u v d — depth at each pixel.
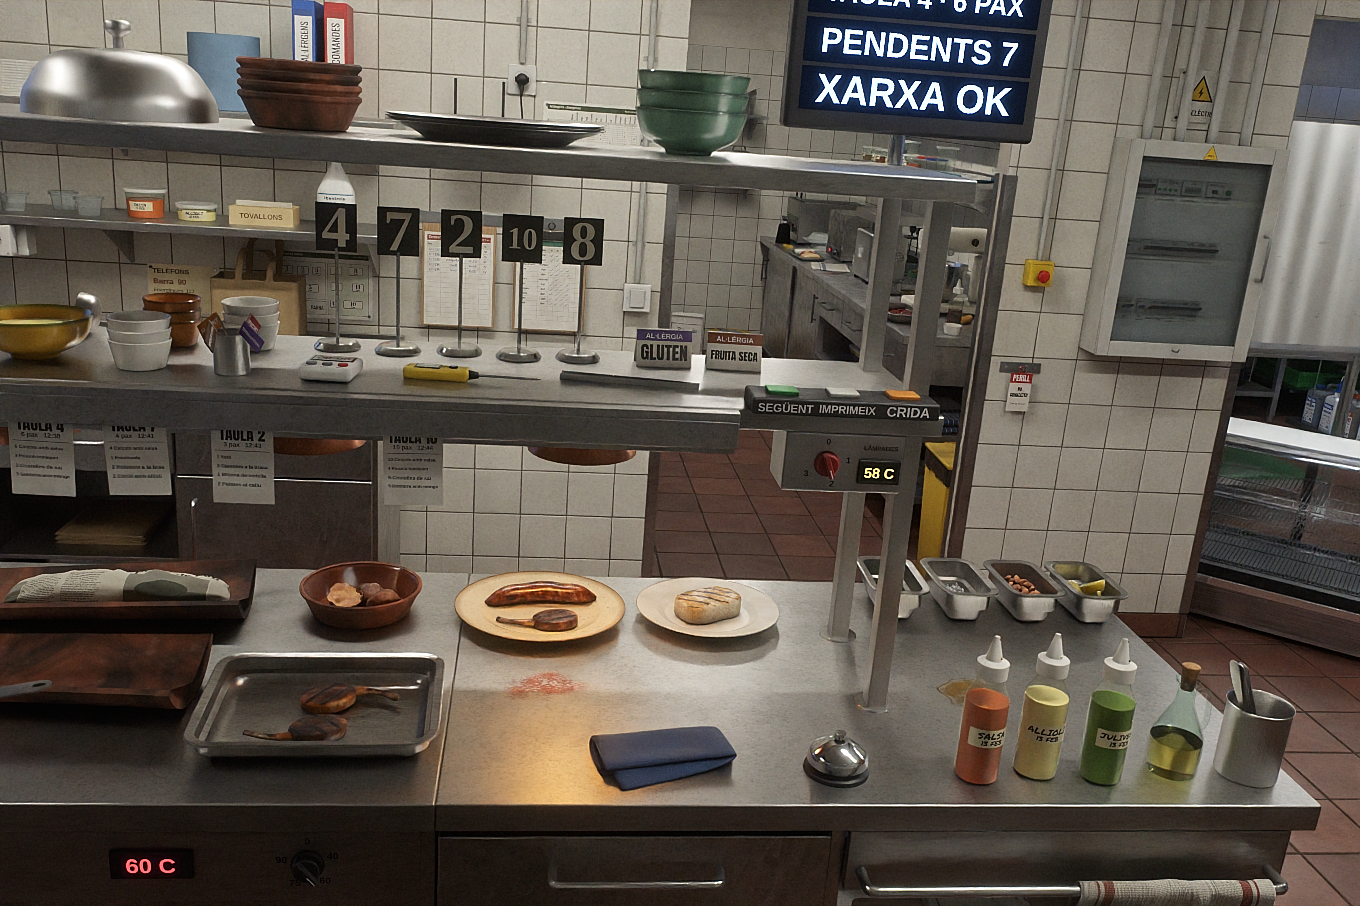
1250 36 3.758
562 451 1.730
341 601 1.989
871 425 1.648
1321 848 3.145
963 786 1.627
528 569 4.040
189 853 1.499
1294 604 4.312
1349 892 2.968
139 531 3.452
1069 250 3.904
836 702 1.830
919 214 6.953
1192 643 4.355
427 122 1.553
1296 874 3.025
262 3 3.436
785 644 2.014
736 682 1.870
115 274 3.616
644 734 1.663
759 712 1.783
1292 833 3.203
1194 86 3.782
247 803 1.474
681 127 1.618
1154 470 4.173
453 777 1.560
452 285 3.702
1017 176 3.811
